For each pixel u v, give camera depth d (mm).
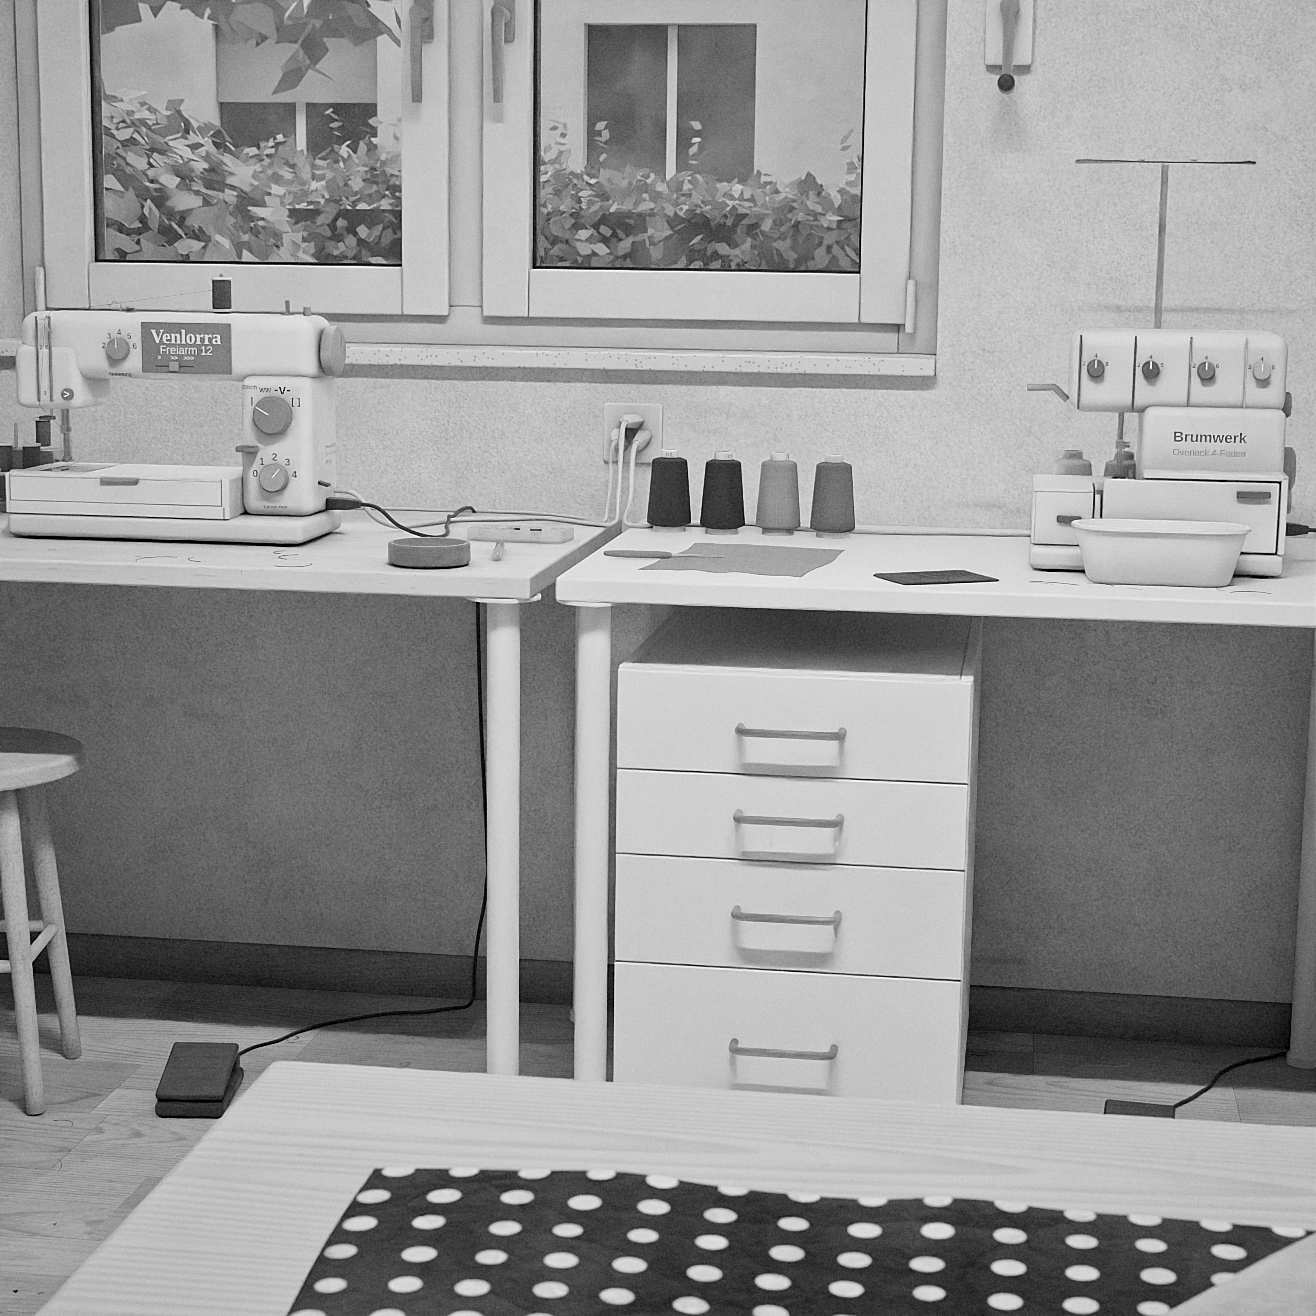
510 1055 2952
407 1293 517
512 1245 543
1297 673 3380
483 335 3588
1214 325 3320
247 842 3658
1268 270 3298
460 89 3534
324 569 2864
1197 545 2786
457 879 3617
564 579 2820
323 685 3599
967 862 2856
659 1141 609
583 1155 599
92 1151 3007
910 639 3085
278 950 3667
